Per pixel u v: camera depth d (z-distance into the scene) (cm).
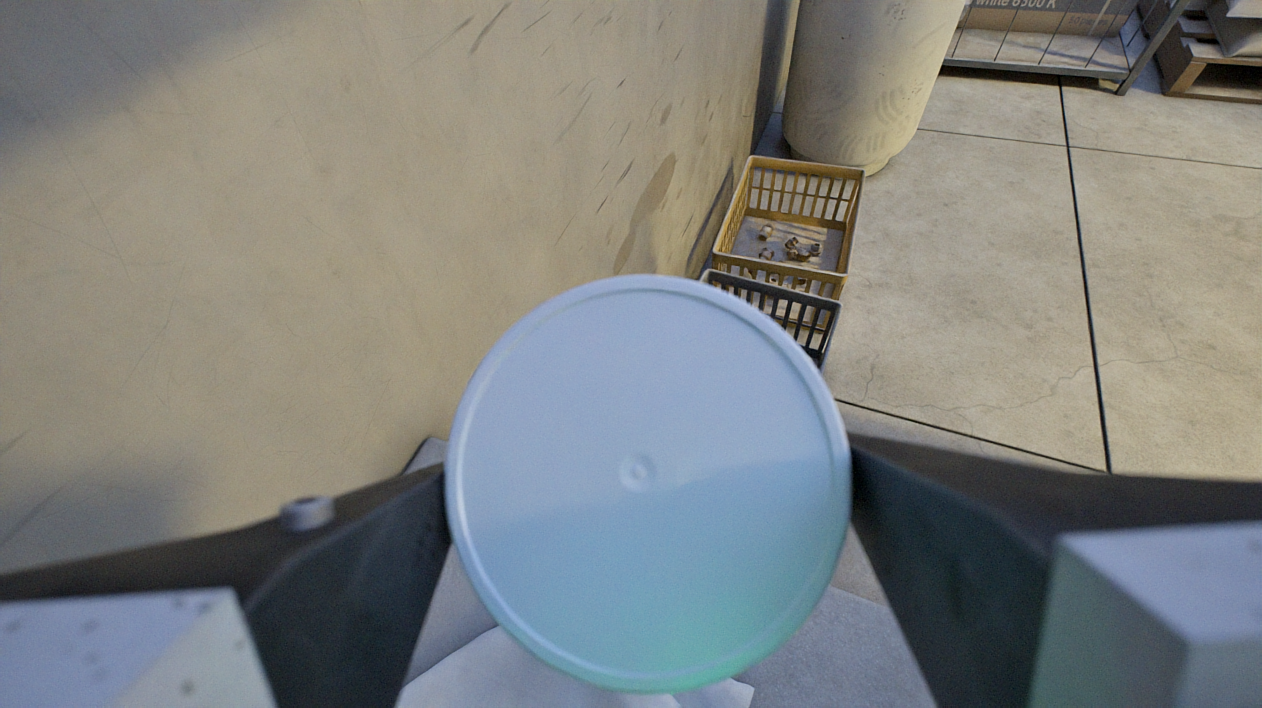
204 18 23.1
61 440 22.3
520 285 54.4
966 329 121.9
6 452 20.8
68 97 19.8
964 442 105.3
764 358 9.1
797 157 164.3
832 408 8.8
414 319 40.8
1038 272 130.2
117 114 21.3
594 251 70.0
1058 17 182.7
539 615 8.9
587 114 58.3
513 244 51.1
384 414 40.4
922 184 154.6
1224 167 146.9
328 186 30.9
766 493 8.8
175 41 22.4
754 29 124.2
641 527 9.0
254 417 30.3
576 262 65.7
